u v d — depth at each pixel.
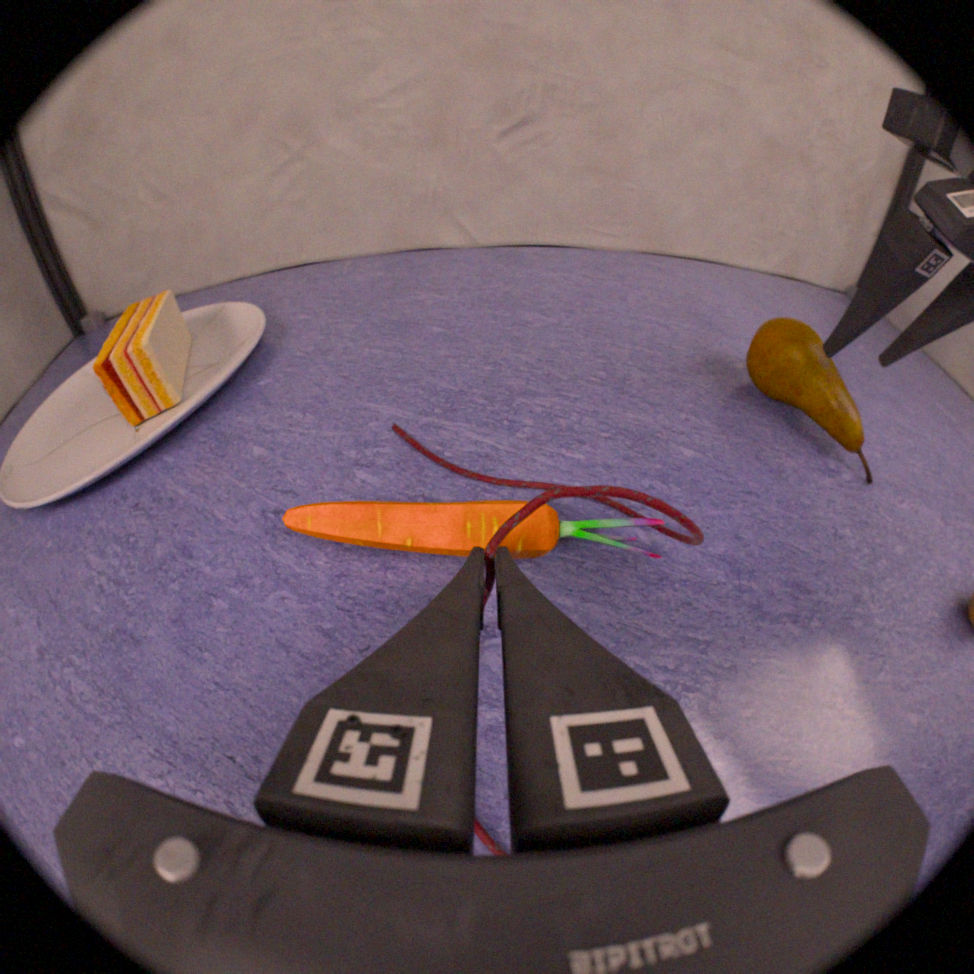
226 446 0.250
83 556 0.184
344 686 0.066
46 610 0.155
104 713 0.127
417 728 0.056
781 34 0.243
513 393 0.288
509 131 0.396
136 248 0.392
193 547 0.197
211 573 0.187
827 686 0.147
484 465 0.241
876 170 0.384
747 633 0.171
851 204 0.453
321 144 0.368
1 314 0.262
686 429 0.269
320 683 0.156
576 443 0.256
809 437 0.272
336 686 0.066
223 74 0.255
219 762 0.126
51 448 0.242
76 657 0.142
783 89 0.315
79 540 0.191
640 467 0.243
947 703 0.122
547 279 0.439
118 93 0.212
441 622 0.094
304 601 0.181
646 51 0.300
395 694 0.065
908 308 0.494
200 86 0.256
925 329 0.166
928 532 0.207
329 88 0.312
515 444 0.254
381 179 0.422
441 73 0.325
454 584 0.119
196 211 0.383
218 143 0.325
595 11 0.263
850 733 0.128
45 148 0.209
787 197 0.462
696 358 0.337
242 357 0.285
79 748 0.111
